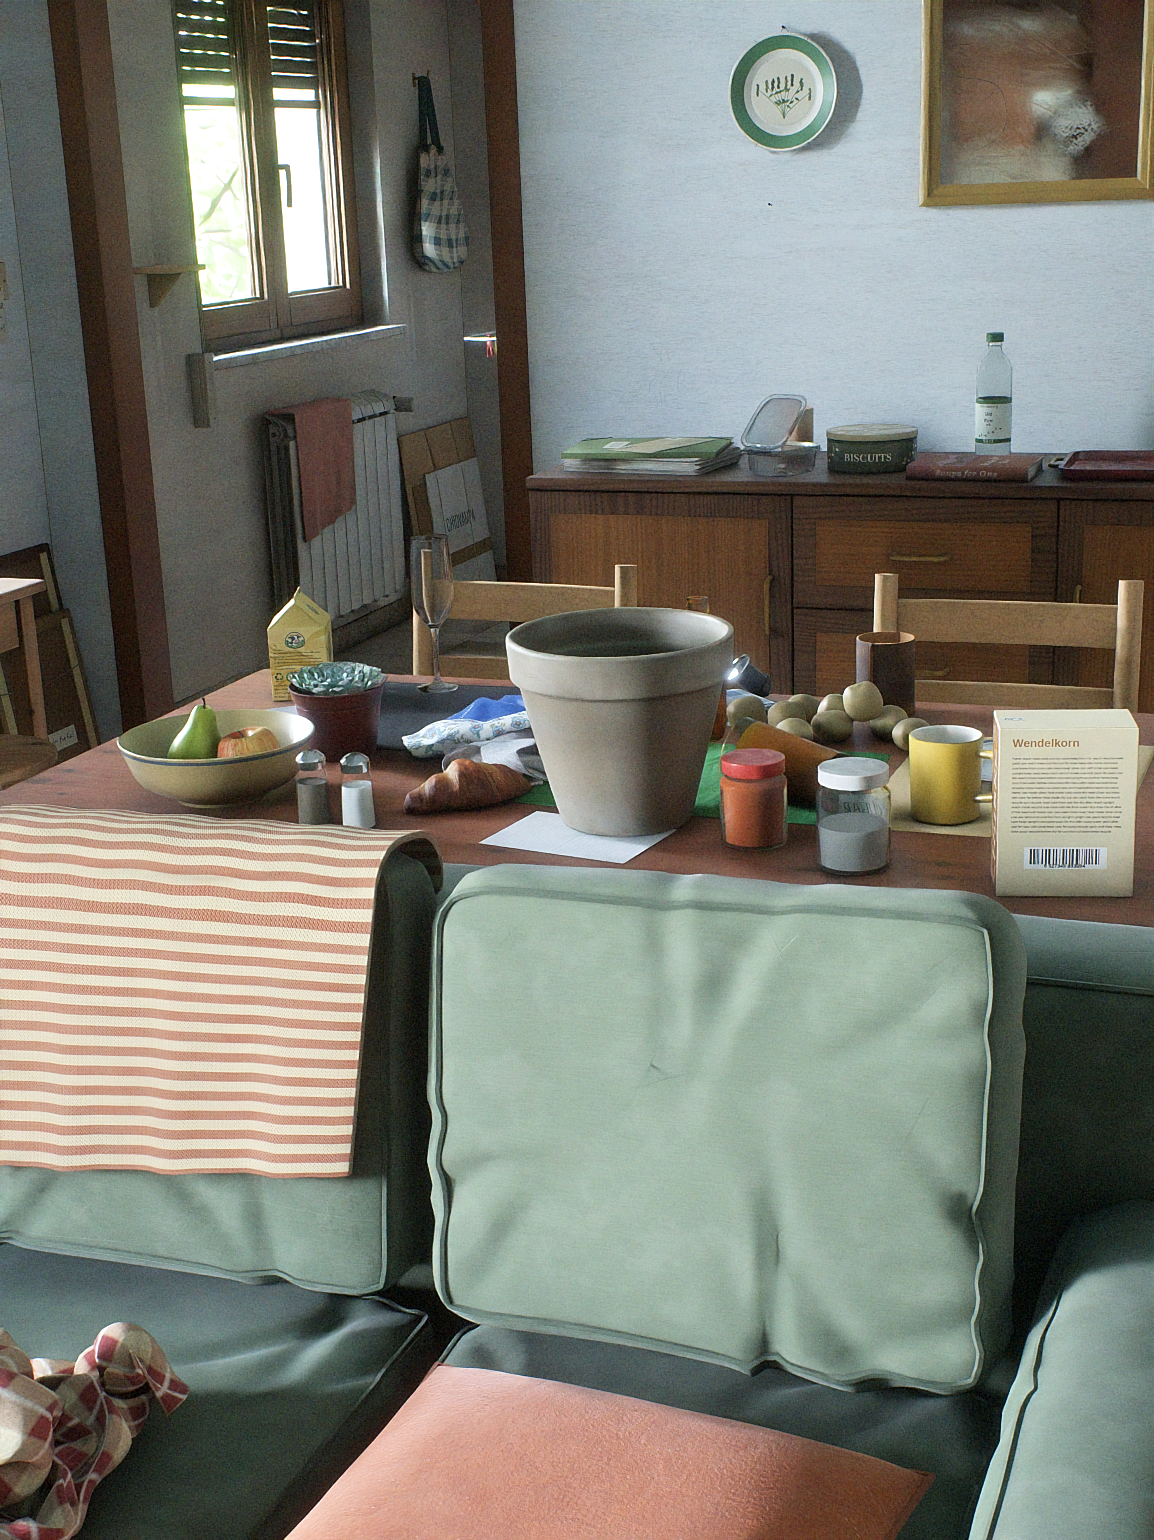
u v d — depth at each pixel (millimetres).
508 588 3205
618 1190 1759
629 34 4345
